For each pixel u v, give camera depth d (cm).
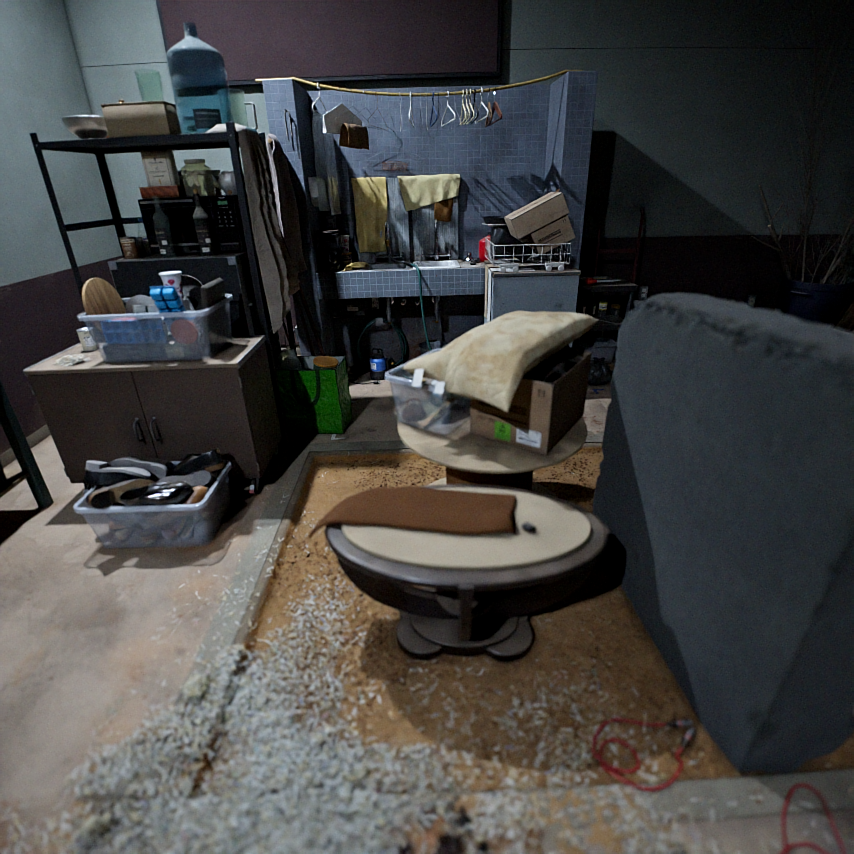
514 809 122.6
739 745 127.6
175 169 250.3
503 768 134.8
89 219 369.4
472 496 168.2
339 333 417.9
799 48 330.8
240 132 232.1
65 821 121.3
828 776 125.9
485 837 116.7
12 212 296.9
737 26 356.6
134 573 203.5
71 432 235.2
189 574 202.4
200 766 134.5
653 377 160.5
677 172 400.9
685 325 143.9
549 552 145.1
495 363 169.3
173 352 225.1
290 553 217.8
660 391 156.8
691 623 146.8
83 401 228.1
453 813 122.1
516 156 360.6
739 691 126.2
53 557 213.4
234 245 257.6
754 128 387.0
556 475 270.2
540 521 158.5
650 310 161.4
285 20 346.8
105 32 351.0
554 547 147.1
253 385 242.1
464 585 137.1
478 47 356.5
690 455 142.7
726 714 132.0
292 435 314.1
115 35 352.0
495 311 321.6
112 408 229.9
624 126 385.5
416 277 353.7
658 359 156.8
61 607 187.1
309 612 187.2
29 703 150.9
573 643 172.0
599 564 207.2
